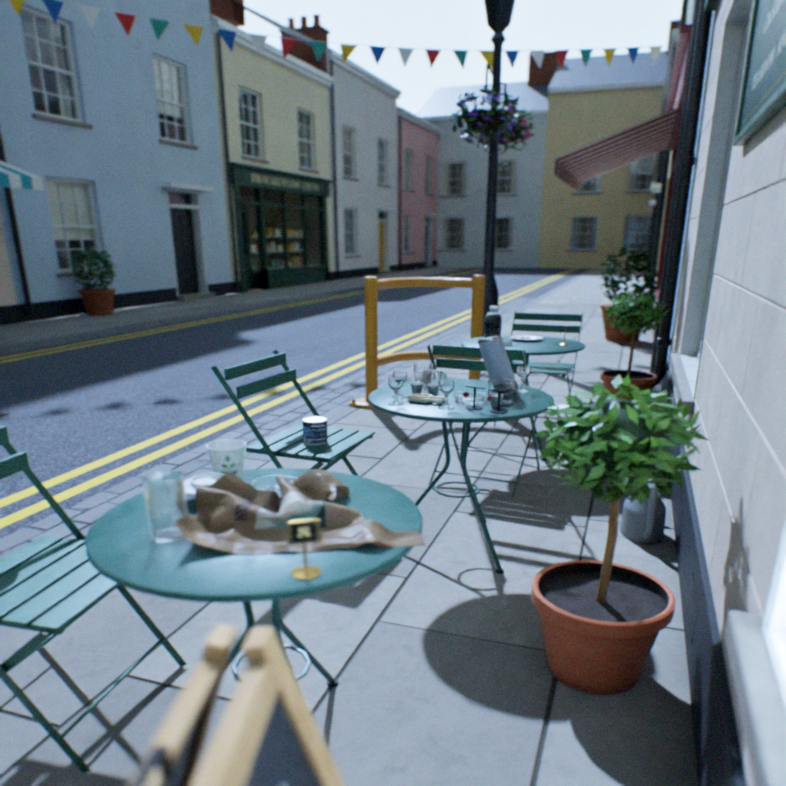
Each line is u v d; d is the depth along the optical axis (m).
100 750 1.497
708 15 3.853
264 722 0.620
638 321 4.162
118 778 1.417
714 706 1.324
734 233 1.992
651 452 1.409
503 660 1.818
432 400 2.198
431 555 2.433
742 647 1.016
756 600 1.150
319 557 1.143
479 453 3.594
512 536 2.584
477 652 1.855
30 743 1.517
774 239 1.368
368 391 4.592
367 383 4.577
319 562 1.125
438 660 1.820
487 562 2.377
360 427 4.099
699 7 3.877
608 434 1.467
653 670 1.771
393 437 3.889
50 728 1.409
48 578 1.518
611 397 1.565
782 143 1.396
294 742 0.688
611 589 1.766
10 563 1.588
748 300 1.605
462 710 1.624
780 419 1.135
